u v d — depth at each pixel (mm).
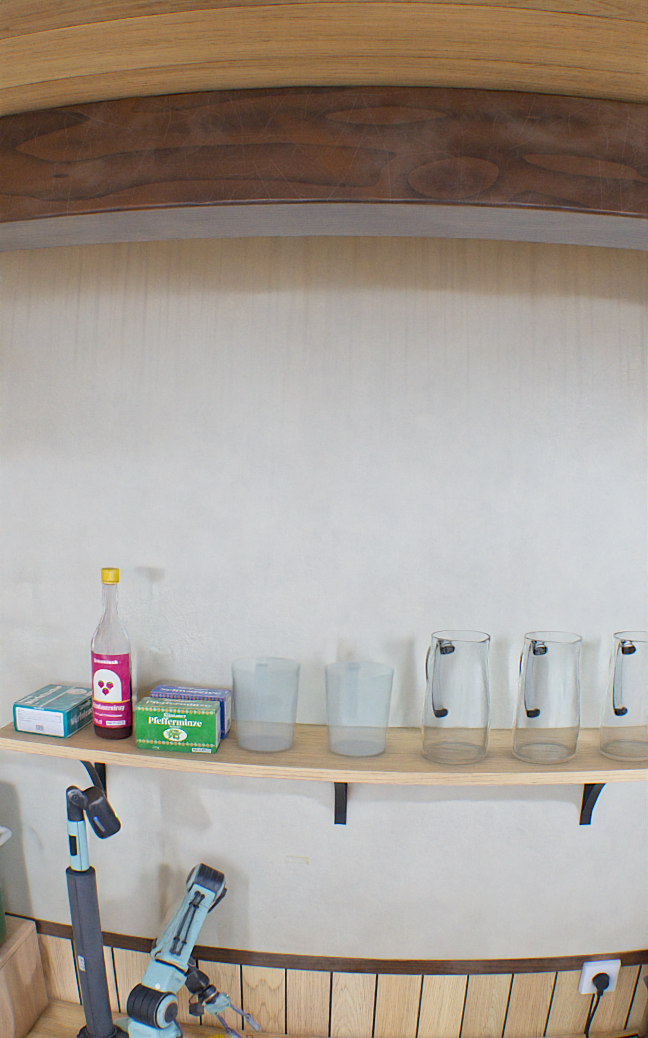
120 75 874
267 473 1557
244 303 1554
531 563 1521
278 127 923
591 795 1471
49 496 1594
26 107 939
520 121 899
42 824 1614
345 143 917
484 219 957
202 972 1527
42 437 1593
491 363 1519
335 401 1544
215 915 1587
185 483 1570
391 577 1543
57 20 727
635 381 1497
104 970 1265
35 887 1621
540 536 1519
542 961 1527
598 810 1519
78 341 1583
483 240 1515
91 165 942
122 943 1601
